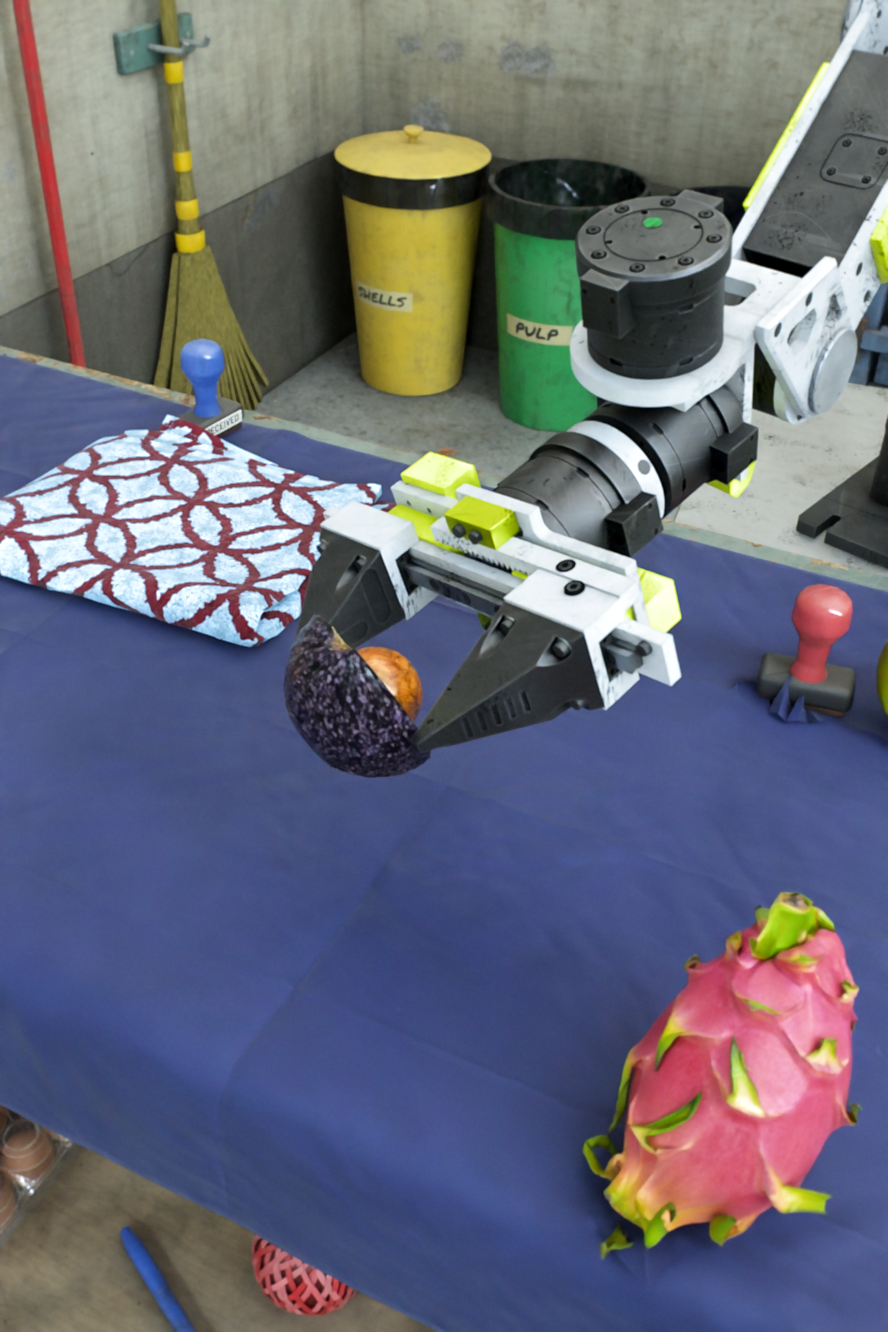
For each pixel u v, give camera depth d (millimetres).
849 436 1095
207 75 2284
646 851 627
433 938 582
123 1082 546
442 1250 498
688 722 705
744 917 596
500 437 2630
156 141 2213
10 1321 993
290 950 575
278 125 2518
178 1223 1058
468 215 2562
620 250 518
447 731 493
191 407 988
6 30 1857
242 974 563
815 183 634
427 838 631
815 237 626
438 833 634
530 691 490
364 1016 547
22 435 947
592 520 546
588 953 577
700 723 704
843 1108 455
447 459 591
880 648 762
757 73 2398
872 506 984
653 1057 465
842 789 665
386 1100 513
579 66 2535
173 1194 1078
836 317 607
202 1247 1043
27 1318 995
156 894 599
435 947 578
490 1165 491
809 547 955
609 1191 464
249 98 2411
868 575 825
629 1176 464
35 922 582
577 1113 513
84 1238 1046
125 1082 545
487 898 601
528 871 615
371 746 497
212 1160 545
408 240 2539
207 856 619
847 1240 473
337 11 2587
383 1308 1007
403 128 2769
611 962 573
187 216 2264
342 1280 546
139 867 612
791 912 460
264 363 2717
